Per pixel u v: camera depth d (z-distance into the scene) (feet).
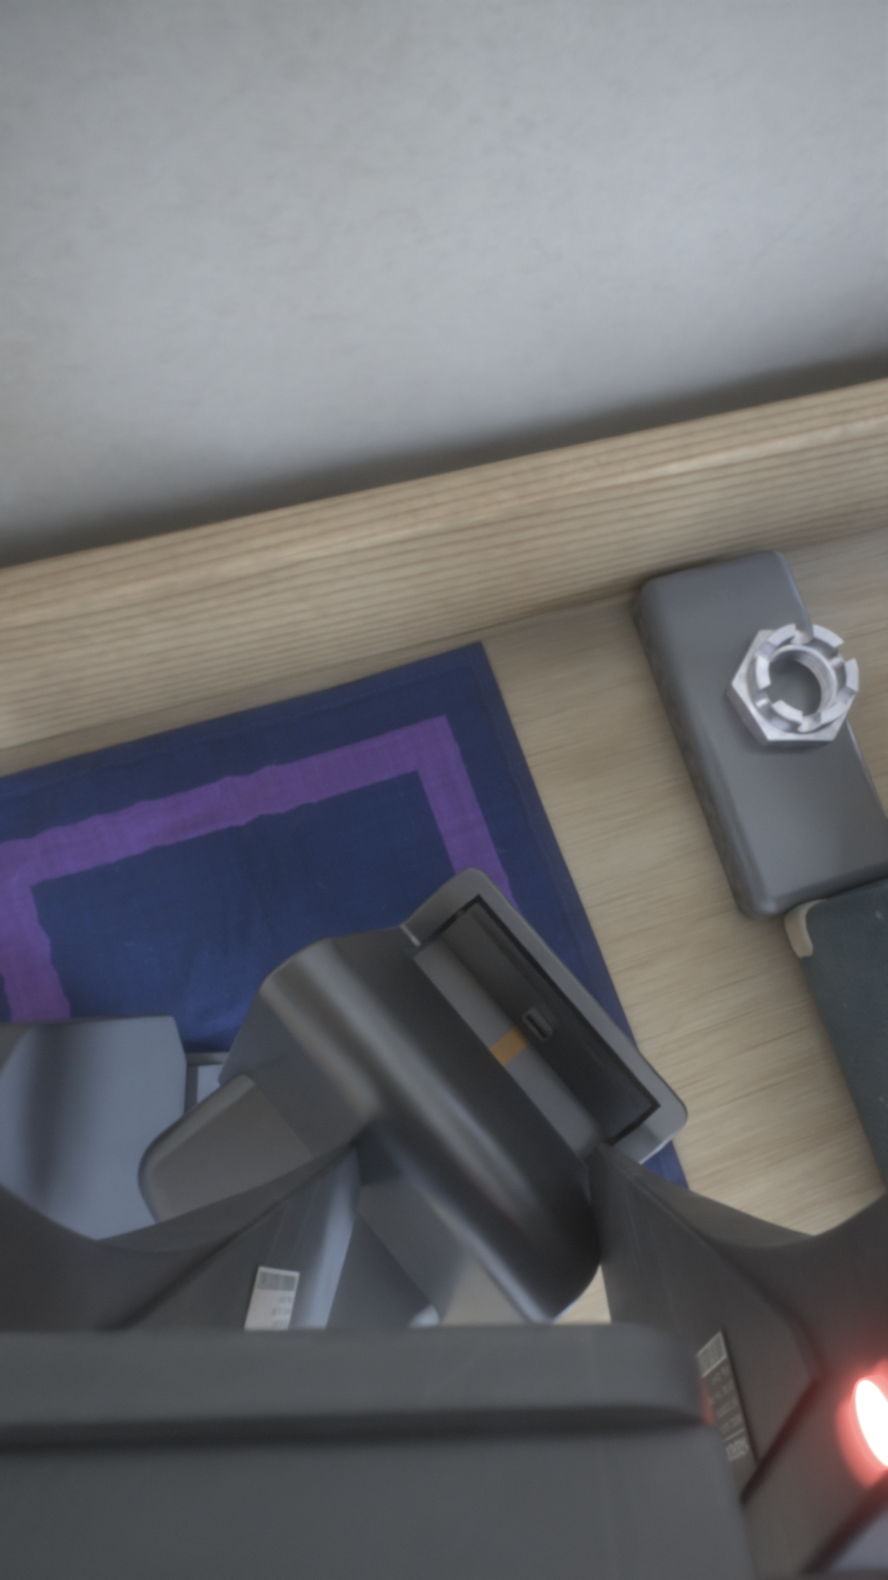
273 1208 0.294
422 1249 0.453
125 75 0.402
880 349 0.820
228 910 0.829
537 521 0.732
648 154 0.533
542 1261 0.404
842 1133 0.884
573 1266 0.409
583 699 0.922
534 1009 0.527
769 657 0.851
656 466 0.722
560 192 0.539
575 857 0.892
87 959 0.803
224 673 0.818
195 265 0.507
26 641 0.658
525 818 0.886
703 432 0.734
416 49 0.432
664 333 0.699
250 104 0.432
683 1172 0.850
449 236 0.544
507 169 0.512
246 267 0.519
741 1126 0.870
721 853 0.902
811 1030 0.897
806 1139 0.878
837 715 0.824
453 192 0.515
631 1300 0.359
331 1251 0.390
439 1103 0.420
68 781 0.827
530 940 0.552
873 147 0.585
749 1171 0.864
